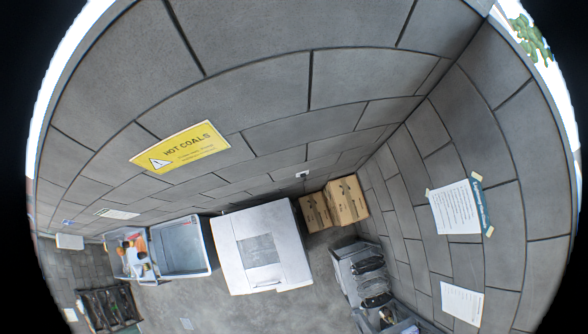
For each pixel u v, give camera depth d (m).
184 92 0.239
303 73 0.304
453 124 0.407
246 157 0.592
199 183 0.664
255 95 0.325
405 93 0.454
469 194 0.399
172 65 0.176
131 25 0.070
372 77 0.359
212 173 0.621
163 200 0.694
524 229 0.160
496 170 0.273
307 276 0.976
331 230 1.891
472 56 0.221
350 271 1.289
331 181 1.436
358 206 1.380
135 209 0.651
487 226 0.319
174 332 1.371
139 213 0.733
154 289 1.566
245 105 0.343
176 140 0.346
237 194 1.027
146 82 0.173
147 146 0.313
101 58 0.069
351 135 0.683
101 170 0.264
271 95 0.341
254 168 0.713
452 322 0.416
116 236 0.999
